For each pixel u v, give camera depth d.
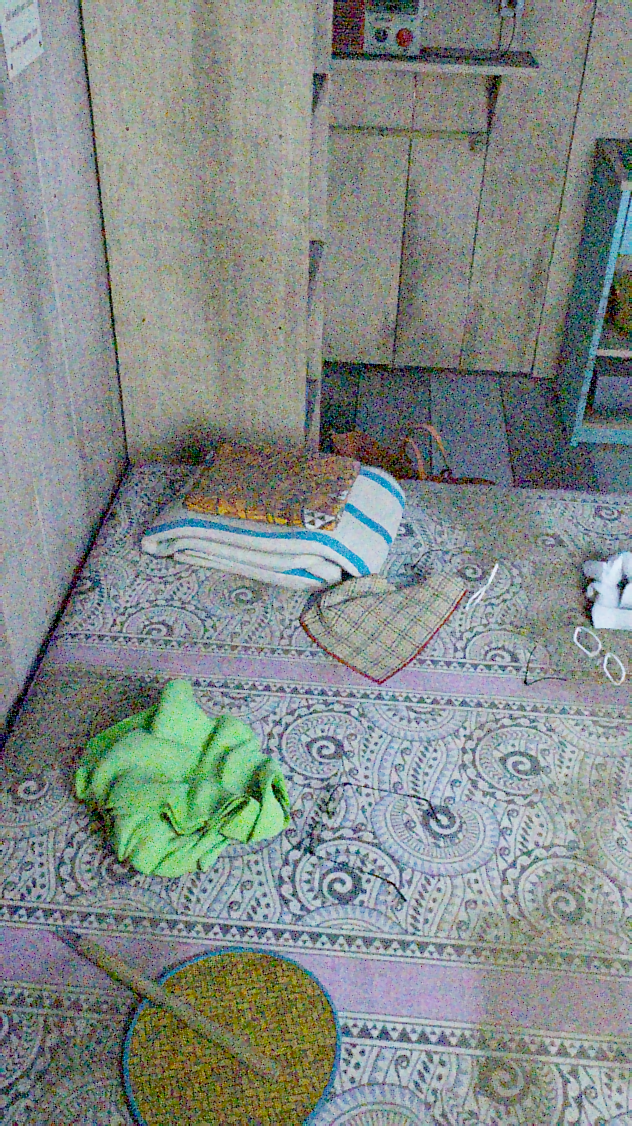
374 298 3.462
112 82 1.709
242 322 1.955
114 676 1.552
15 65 1.380
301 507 1.728
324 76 2.092
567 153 3.123
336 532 1.701
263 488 1.785
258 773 1.337
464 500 1.974
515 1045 1.096
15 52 1.377
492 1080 1.066
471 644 1.629
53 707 1.496
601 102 3.028
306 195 1.797
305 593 1.724
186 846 1.233
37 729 1.460
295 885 1.253
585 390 3.111
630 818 1.353
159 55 1.677
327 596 1.652
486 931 1.209
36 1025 1.103
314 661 1.587
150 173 1.796
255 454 1.867
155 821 1.243
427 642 1.611
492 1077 1.068
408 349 3.566
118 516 1.912
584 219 3.242
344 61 2.788
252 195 1.805
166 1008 1.104
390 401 3.448
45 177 1.540
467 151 3.144
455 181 3.202
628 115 3.044
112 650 1.594
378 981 1.154
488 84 3.022
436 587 1.676
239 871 1.268
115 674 1.555
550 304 3.424
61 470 1.721
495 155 3.144
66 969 1.155
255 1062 1.055
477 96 3.045
